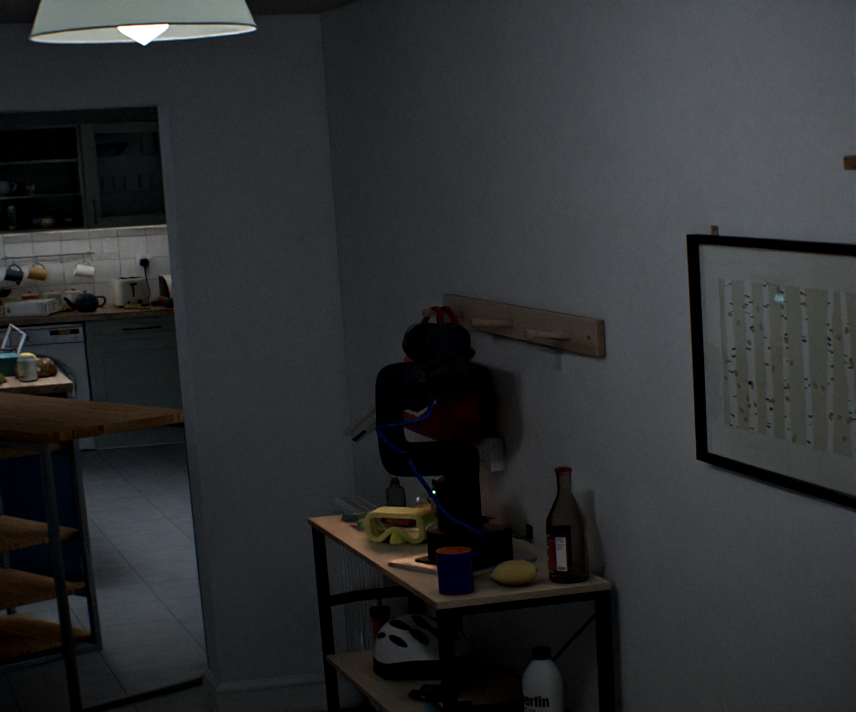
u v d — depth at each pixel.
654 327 3.089
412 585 3.376
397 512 3.746
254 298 4.832
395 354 4.495
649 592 3.235
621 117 3.107
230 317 4.821
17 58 4.562
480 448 3.884
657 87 2.962
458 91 3.850
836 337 2.521
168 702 5.173
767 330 2.707
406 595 4.234
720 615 2.977
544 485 3.657
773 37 2.586
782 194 2.625
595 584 3.327
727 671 2.973
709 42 2.771
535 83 3.447
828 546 2.620
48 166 10.141
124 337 9.844
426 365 3.402
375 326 4.627
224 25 2.275
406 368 3.397
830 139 2.480
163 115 4.760
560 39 3.308
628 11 3.025
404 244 4.324
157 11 2.064
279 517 4.939
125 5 2.062
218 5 2.107
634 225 3.114
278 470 4.919
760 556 2.822
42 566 6.721
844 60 2.416
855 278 2.451
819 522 2.637
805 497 2.668
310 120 4.805
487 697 3.712
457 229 3.961
